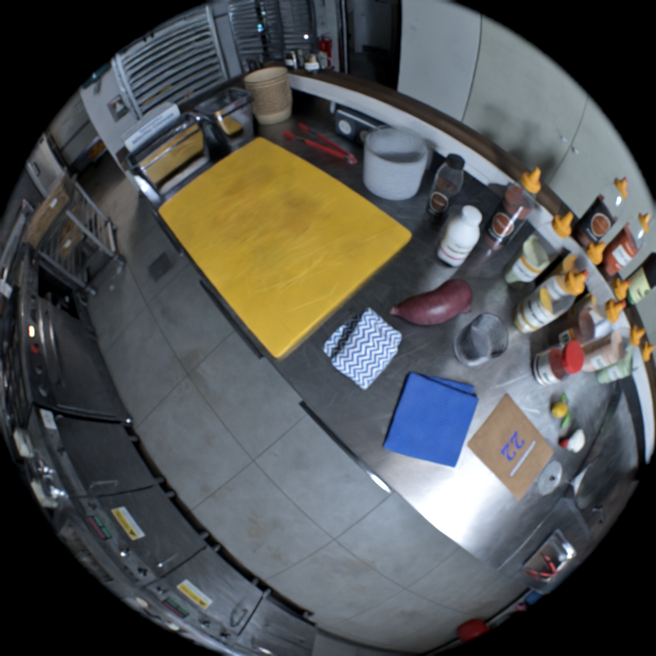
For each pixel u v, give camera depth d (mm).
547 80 453
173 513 1012
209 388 1441
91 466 731
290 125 801
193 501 1238
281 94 698
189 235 643
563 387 500
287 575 1086
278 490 1264
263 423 1377
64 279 1362
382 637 813
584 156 667
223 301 602
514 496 435
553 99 548
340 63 1892
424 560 1081
